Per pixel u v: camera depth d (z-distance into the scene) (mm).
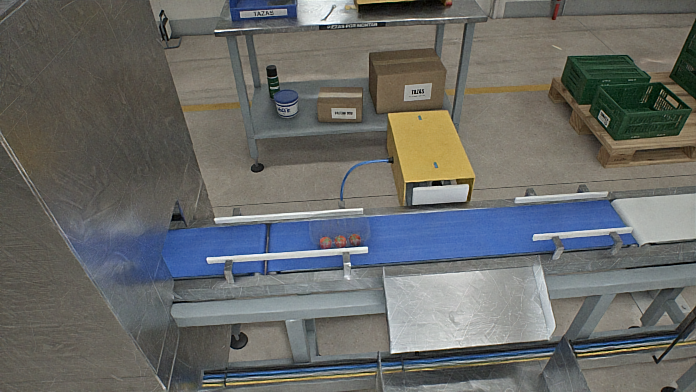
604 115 2576
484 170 2582
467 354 1178
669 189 1202
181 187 1124
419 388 1053
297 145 2806
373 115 2581
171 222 1169
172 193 1057
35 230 597
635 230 1098
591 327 1171
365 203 2416
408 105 2573
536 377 1061
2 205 563
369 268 1043
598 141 2751
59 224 603
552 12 4119
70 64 652
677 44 3701
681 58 2885
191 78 3476
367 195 2460
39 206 569
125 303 780
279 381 1144
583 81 2707
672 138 2519
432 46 3746
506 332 976
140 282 848
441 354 1178
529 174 2546
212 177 2609
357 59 3612
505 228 1114
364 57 3634
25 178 538
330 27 2056
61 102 625
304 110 2640
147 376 886
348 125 2516
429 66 2485
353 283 1033
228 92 3301
